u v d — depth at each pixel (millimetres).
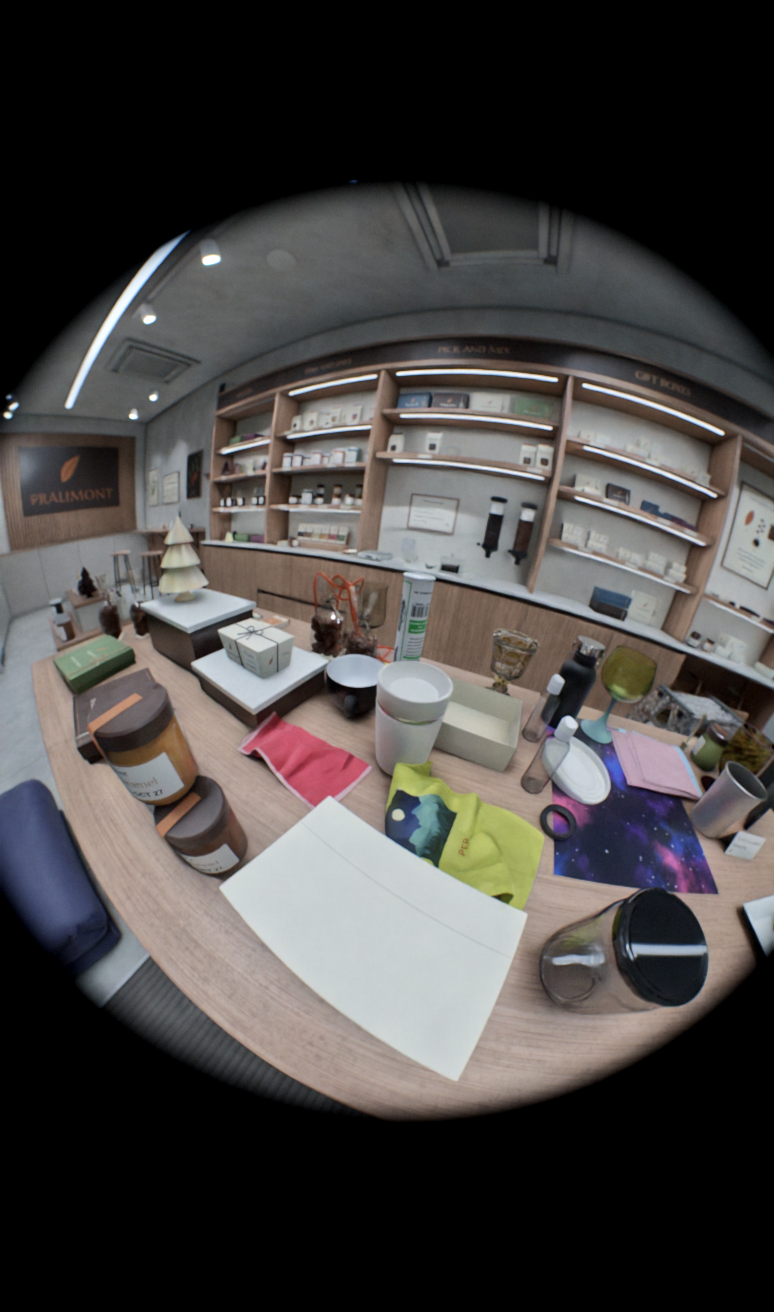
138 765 129
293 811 271
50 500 1701
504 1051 72
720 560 1095
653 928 83
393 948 112
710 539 946
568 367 893
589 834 268
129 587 3279
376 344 1153
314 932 114
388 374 1290
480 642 1641
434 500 1750
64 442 1534
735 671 1004
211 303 804
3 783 426
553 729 475
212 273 549
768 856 156
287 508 1956
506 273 673
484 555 1784
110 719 122
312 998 106
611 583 1507
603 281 504
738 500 883
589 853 243
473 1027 67
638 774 353
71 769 198
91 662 346
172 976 84
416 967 102
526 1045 73
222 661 425
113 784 214
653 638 1195
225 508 2175
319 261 655
